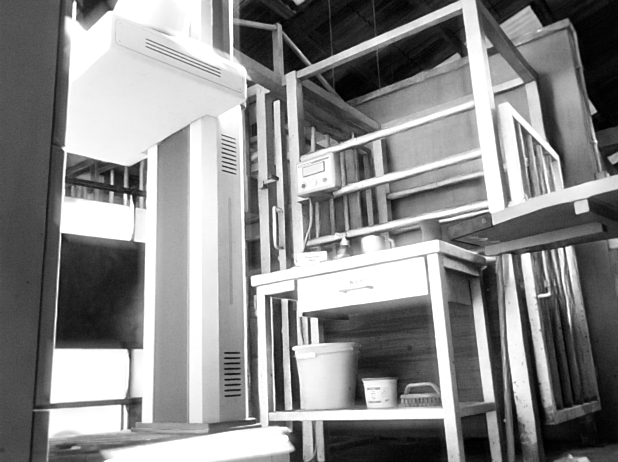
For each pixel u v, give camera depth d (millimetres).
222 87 1231
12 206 599
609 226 1459
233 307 1269
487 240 1682
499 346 2180
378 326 2496
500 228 1551
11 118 616
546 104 3256
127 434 1254
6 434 552
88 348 2198
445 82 3659
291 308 2800
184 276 1301
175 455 995
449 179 3360
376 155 3675
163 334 1326
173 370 1277
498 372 2165
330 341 2627
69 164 6178
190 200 1330
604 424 2814
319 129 3345
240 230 1330
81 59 1125
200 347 1221
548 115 3238
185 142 1382
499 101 3424
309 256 2387
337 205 3986
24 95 634
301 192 2715
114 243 2353
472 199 3416
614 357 2839
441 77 3682
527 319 2977
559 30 3280
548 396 2095
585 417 2724
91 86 1180
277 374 2778
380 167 3641
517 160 2334
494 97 3447
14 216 599
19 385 570
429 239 2015
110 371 2261
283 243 2864
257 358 2865
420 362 2354
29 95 638
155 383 1319
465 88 3569
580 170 3086
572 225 1561
